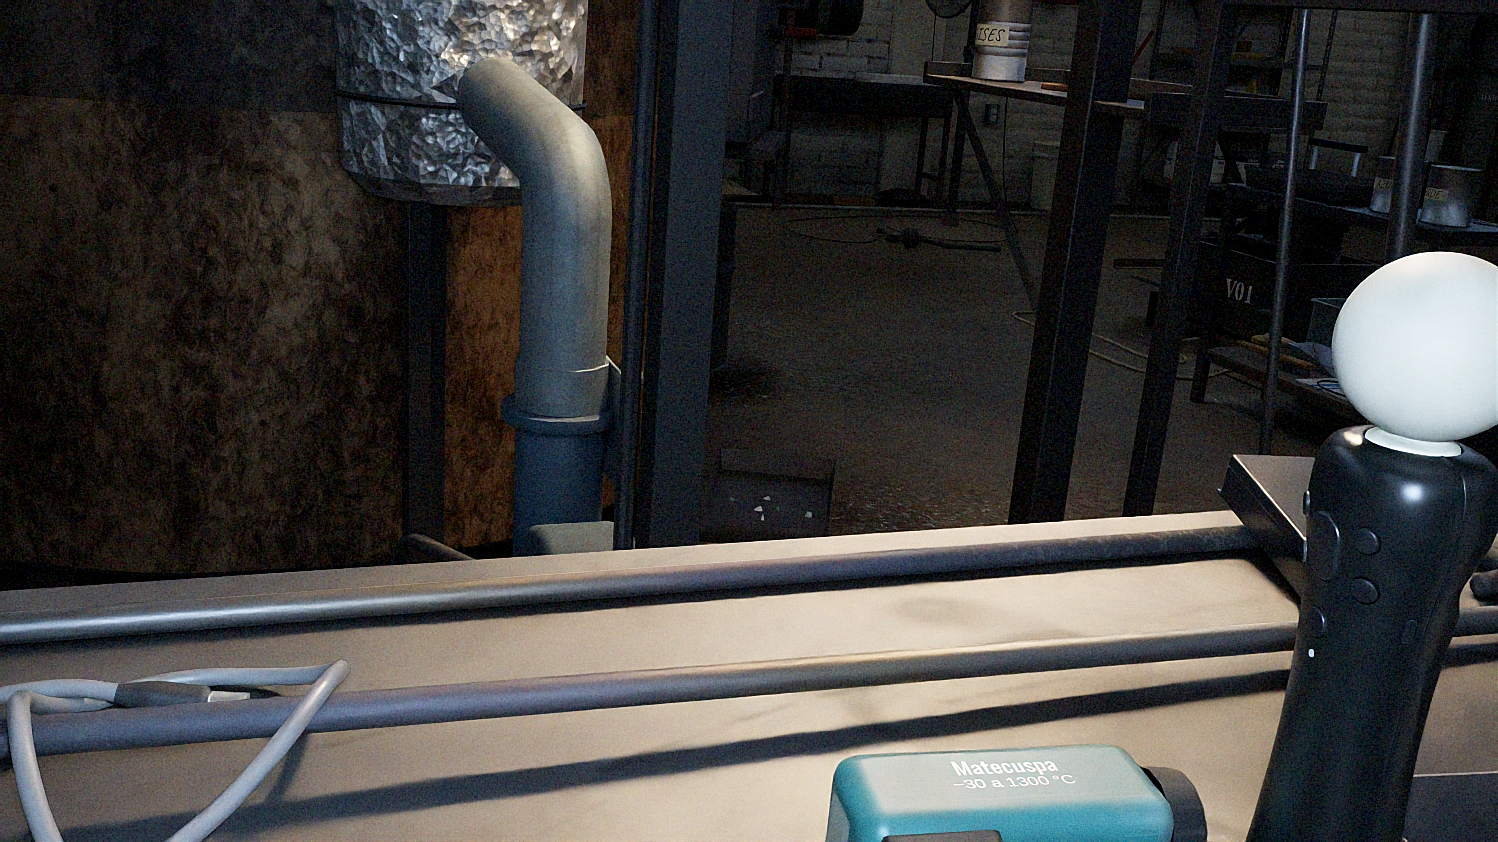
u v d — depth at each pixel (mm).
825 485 2946
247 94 1843
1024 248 6333
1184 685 539
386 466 2074
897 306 4847
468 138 1639
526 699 444
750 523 2697
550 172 1391
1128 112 1450
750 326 4372
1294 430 3664
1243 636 545
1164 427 1472
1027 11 1823
